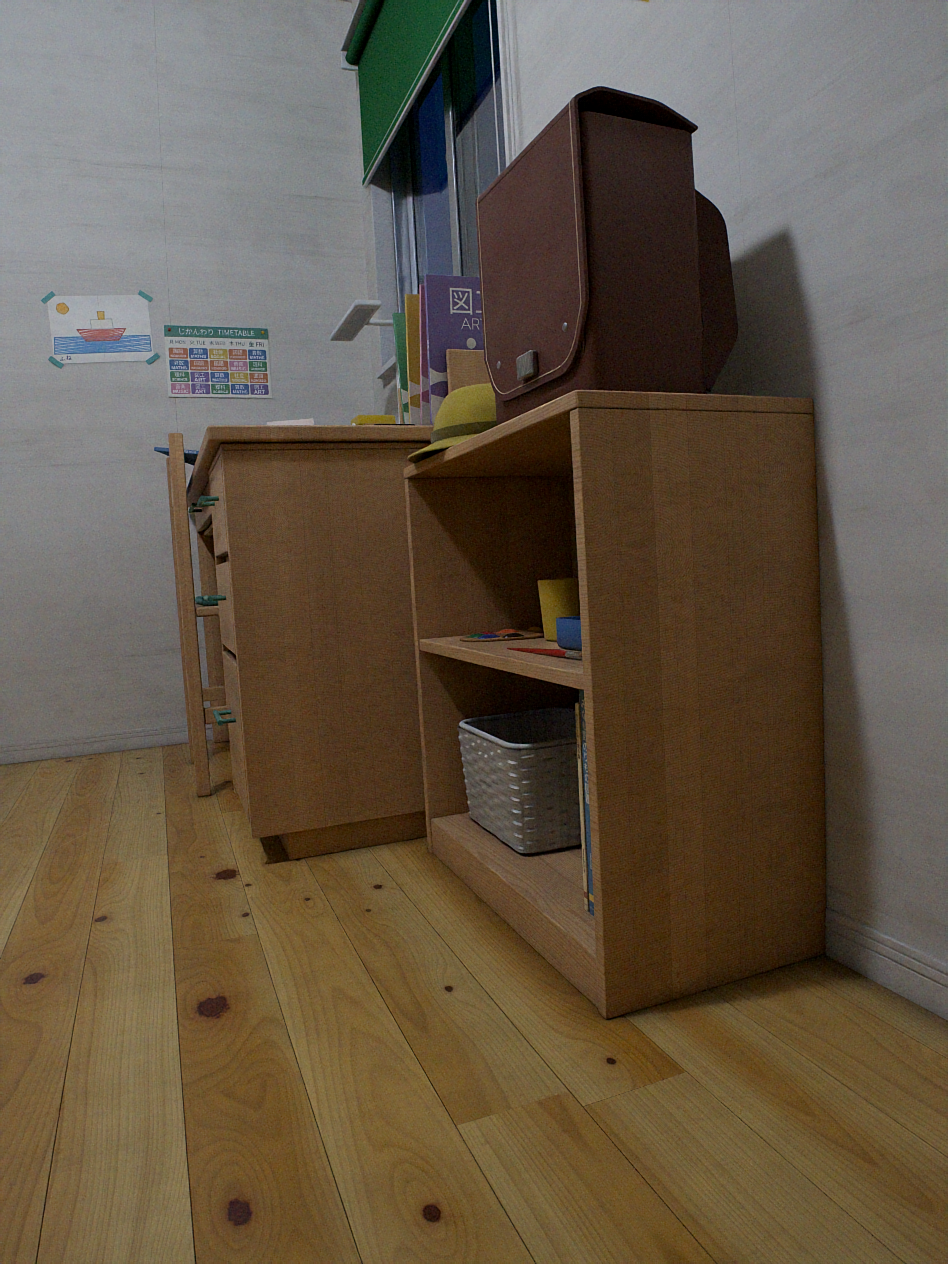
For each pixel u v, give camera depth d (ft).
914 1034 2.555
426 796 4.547
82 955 3.472
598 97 2.813
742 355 3.334
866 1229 1.807
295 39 8.162
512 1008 2.896
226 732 8.033
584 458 2.656
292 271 8.270
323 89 8.291
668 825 2.836
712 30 3.301
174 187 7.820
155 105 7.715
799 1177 1.990
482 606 4.603
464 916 3.703
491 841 4.107
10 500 7.435
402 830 4.791
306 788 4.544
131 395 7.775
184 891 4.169
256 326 8.167
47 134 7.386
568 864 3.730
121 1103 2.439
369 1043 2.722
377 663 4.661
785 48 2.943
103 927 3.759
